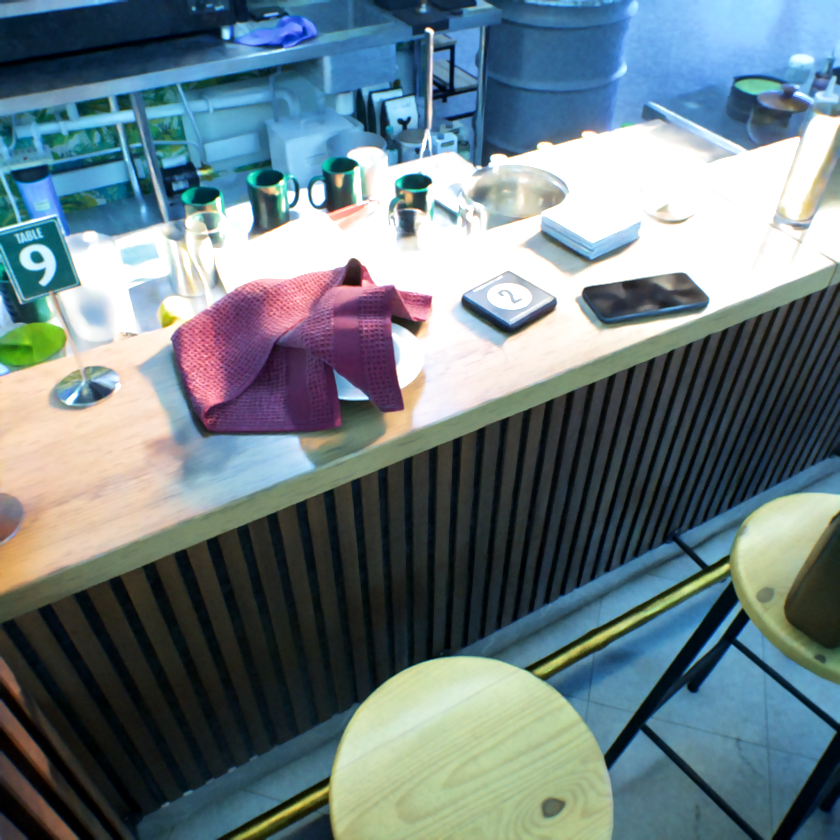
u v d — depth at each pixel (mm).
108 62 2424
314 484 788
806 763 1701
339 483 807
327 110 3242
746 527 1165
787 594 1040
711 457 1810
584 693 1816
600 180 1764
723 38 5137
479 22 2806
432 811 871
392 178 1763
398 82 3409
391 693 972
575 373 899
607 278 1025
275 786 1662
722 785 1667
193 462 781
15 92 2246
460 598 1614
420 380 874
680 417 1629
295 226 1528
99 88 2315
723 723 1765
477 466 1359
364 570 1383
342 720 1695
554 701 966
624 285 997
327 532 1244
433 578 1514
